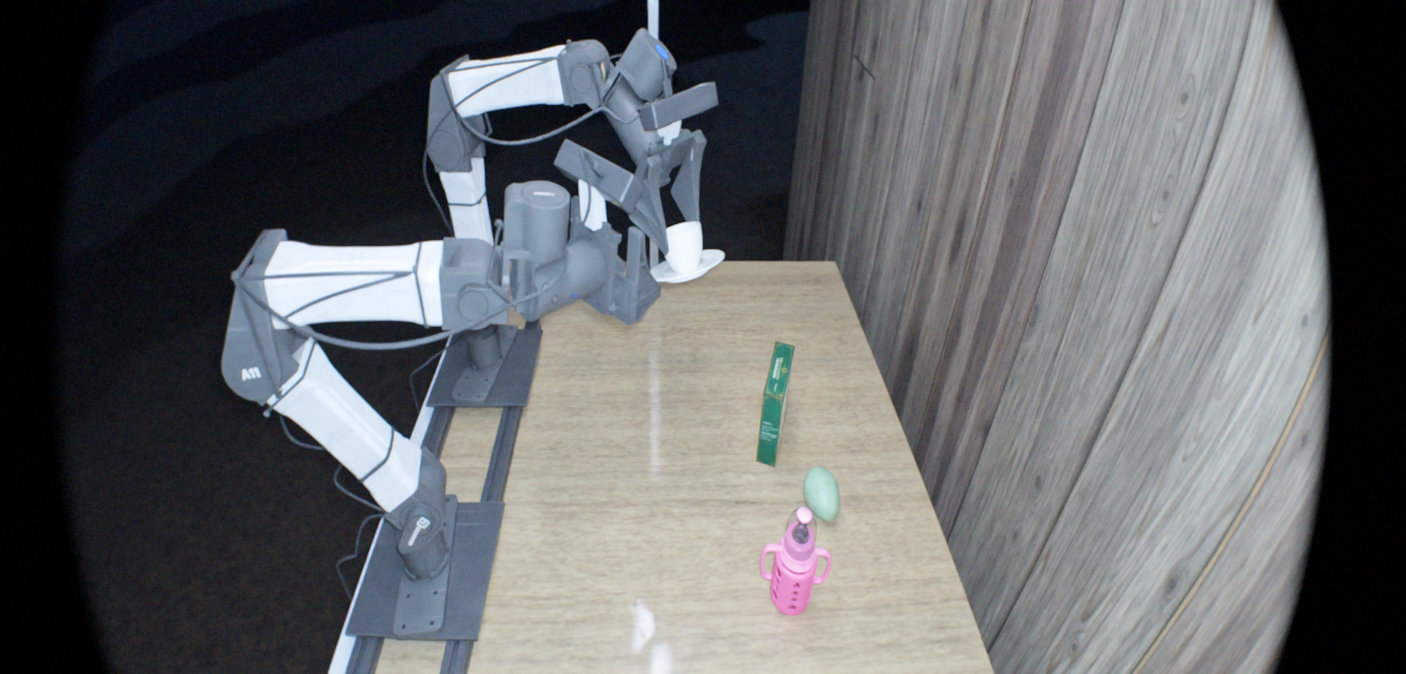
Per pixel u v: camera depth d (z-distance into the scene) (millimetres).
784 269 1492
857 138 1541
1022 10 807
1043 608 767
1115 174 636
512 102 856
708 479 1005
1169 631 545
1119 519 629
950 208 1048
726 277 1457
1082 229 698
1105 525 652
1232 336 478
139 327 2512
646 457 1035
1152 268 583
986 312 933
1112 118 637
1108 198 650
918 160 1175
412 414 2210
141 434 2040
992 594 901
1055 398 755
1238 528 465
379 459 688
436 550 790
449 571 814
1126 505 618
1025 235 823
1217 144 495
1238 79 461
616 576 869
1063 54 722
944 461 1076
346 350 2459
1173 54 538
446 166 893
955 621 829
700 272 856
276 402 601
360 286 566
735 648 798
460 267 605
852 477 1018
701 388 1166
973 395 973
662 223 831
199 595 1608
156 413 2126
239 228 3191
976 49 941
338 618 1613
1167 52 546
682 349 1251
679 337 1280
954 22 1009
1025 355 825
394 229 3202
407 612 760
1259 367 446
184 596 1598
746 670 776
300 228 3196
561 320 1309
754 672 775
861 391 1176
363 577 802
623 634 806
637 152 837
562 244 629
